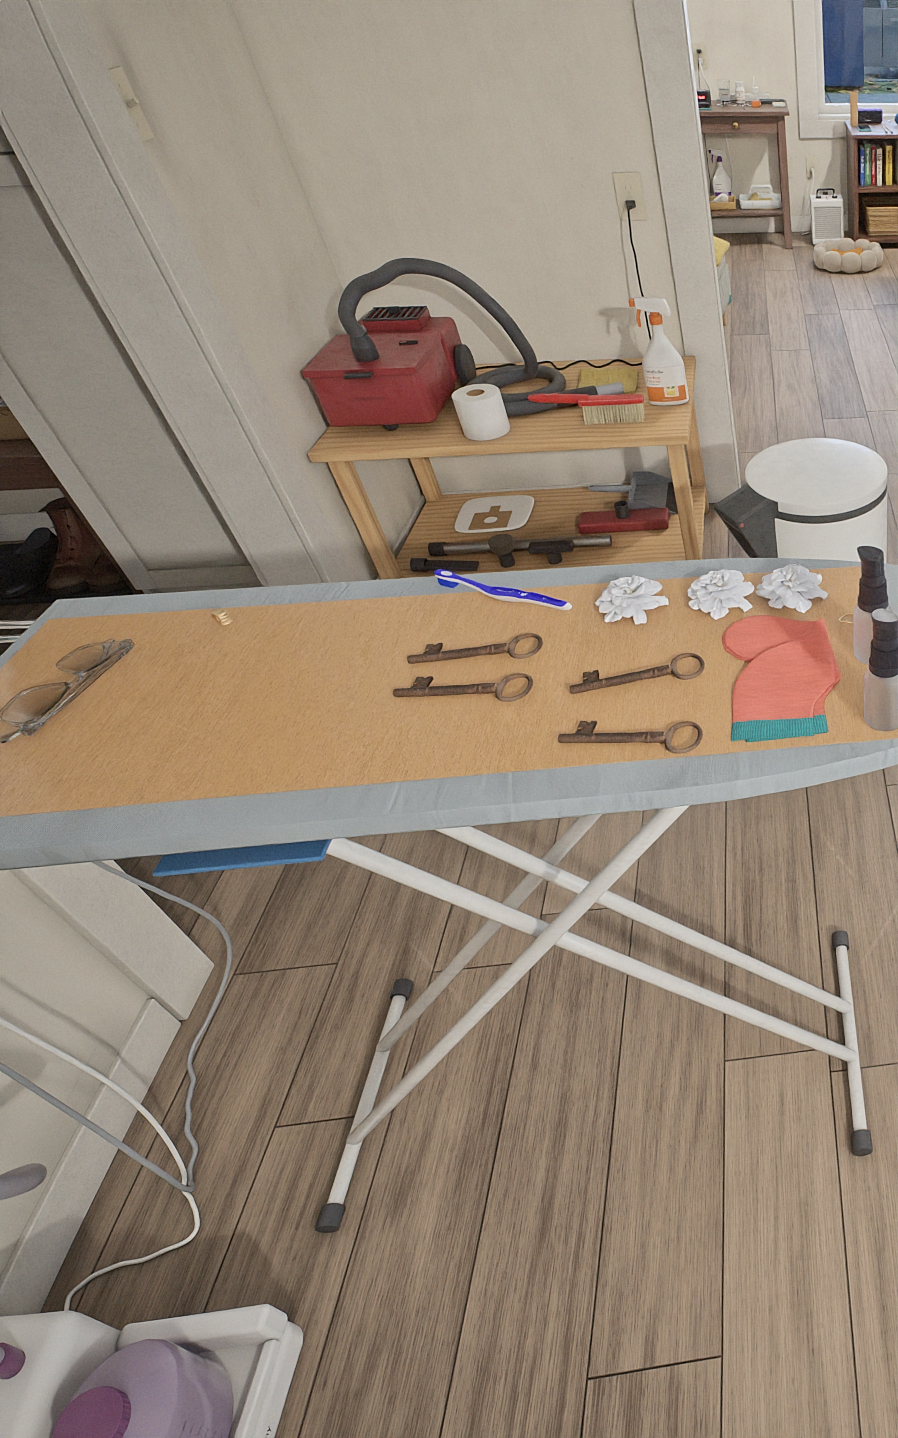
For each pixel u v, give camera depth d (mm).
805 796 1945
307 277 2163
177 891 1727
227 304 1835
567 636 937
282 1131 1393
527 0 2002
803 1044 1406
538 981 1596
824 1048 1426
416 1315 1214
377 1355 1180
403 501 2607
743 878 1776
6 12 1363
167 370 1752
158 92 1675
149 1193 1323
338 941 1650
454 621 953
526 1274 1252
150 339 1710
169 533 2253
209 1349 1082
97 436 2070
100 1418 907
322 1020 1532
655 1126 1408
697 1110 1428
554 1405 1143
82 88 1457
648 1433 1124
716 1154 1378
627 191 2277
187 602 972
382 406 2088
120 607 963
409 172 2188
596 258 2377
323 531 2106
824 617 969
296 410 2064
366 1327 1203
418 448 2097
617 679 872
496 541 2381
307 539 2039
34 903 1269
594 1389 1156
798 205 5361
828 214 5145
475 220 2277
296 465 2012
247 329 1897
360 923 1680
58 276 1845
